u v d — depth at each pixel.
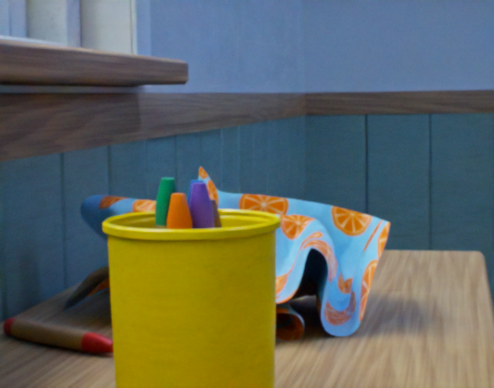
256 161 1.578
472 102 2.024
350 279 0.710
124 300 0.449
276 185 1.754
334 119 2.081
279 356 0.565
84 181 0.843
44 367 0.550
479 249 2.047
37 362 0.560
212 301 0.437
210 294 0.436
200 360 0.439
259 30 1.625
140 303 0.442
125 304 0.449
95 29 0.986
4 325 0.616
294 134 1.950
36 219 0.746
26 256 0.728
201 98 1.228
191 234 0.431
